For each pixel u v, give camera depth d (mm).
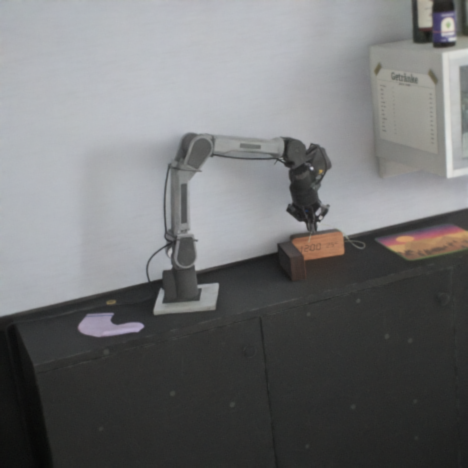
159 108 2417
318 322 2346
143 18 2343
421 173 2769
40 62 2275
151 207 2476
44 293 2424
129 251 2483
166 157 2457
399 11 2608
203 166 2502
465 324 2525
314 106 2582
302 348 2347
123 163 2417
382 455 2529
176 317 2273
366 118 2653
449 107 2304
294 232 2657
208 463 2327
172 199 2293
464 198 2850
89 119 2355
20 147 2308
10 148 2299
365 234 2741
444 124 2315
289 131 2572
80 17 2284
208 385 2272
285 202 2622
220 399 2294
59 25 2270
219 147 2283
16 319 2385
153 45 2370
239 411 2324
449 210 2840
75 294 2456
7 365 2434
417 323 2463
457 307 2500
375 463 2527
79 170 2378
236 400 2312
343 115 2623
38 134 2316
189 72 2423
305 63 2540
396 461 2553
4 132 2284
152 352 2193
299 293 2336
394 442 2534
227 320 2247
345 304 2363
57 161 2351
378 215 2749
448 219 2793
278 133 2561
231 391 2301
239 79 2479
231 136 2325
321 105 2589
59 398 2134
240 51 2461
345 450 2478
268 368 2324
